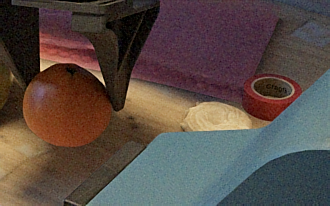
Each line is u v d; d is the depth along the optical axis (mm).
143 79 852
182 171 533
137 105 820
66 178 726
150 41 913
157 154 565
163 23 940
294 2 1022
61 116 637
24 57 666
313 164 411
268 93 845
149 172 545
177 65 879
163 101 828
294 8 998
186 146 563
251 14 969
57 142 650
